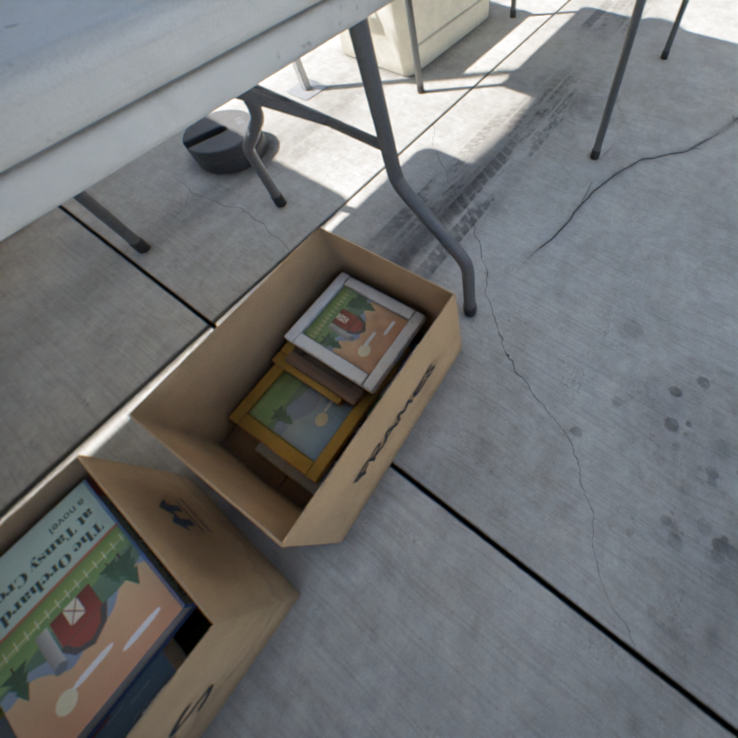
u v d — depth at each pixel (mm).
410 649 576
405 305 748
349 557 638
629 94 1340
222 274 955
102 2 133
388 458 687
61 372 824
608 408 762
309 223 1042
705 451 716
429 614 597
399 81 1412
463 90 1373
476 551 640
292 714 541
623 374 798
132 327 880
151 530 480
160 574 459
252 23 157
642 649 571
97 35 123
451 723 534
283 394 718
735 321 859
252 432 674
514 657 569
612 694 546
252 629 508
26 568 464
